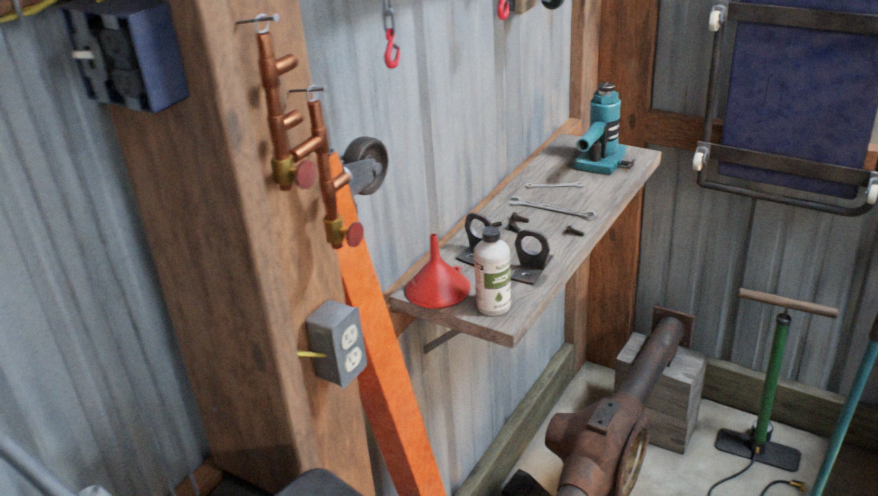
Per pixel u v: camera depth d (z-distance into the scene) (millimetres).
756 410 2497
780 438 2424
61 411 1011
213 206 904
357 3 1324
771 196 2063
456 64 1641
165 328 1129
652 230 2425
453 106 1676
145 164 934
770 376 2224
